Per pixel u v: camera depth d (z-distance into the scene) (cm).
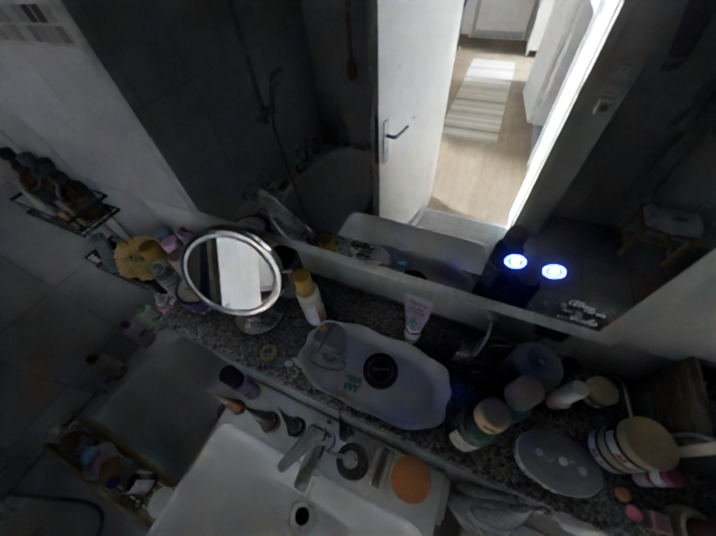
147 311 127.3
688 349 38.3
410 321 50.1
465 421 33.9
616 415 45.0
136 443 132.3
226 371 70.3
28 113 63.8
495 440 32.2
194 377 151.0
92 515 119.8
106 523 123.4
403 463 65.9
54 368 104.8
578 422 44.8
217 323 59.8
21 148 81.6
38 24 41.7
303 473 64.8
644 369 44.9
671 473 35.1
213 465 77.5
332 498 73.8
